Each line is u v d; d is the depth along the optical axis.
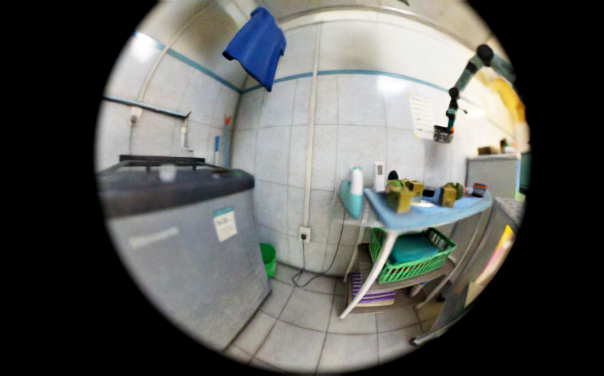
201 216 0.171
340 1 0.490
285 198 0.699
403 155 0.521
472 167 0.274
